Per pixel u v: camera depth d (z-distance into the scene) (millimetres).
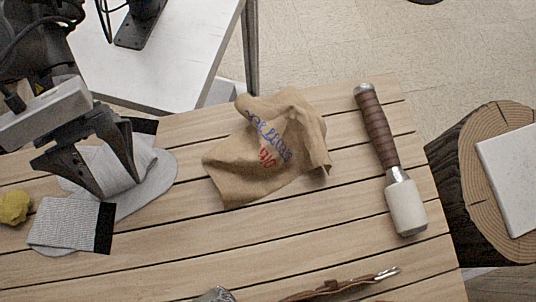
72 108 287
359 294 488
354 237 510
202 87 685
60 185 517
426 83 1597
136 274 487
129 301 476
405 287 491
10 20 269
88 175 412
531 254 525
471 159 570
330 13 1690
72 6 341
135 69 694
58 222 491
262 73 1586
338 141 551
